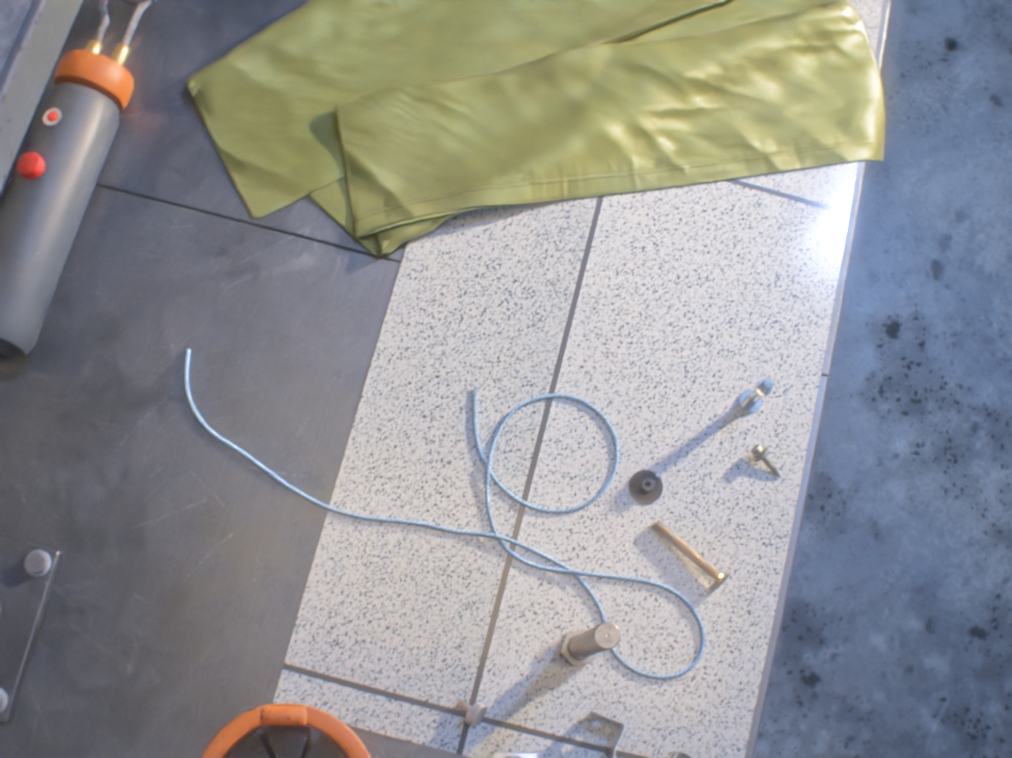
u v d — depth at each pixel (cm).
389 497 83.8
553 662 81.6
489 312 87.9
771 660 82.8
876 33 96.7
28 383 84.1
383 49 92.5
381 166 89.6
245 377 85.4
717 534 84.8
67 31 50.7
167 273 87.0
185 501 82.8
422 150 90.2
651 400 87.0
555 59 91.6
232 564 81.9
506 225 89.8
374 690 80.3
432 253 88.8
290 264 87.9
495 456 85.1
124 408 84.2
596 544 84.0
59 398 84.0
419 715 80.1
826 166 93.1
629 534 84.3
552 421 86.1
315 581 81.9
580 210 90.5
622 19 94.6
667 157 91.9
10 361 84.4
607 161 91.0
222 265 87.5
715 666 82.3
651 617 82.9
